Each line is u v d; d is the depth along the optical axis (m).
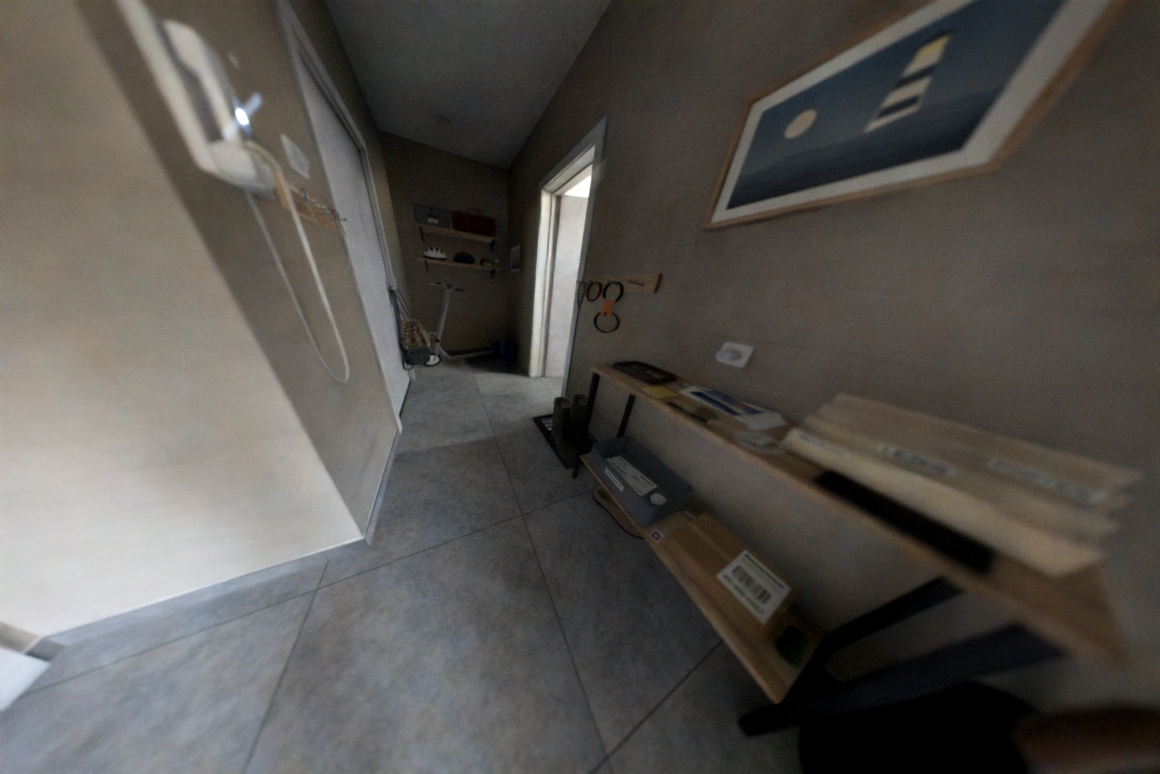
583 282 1.265
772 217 0.574
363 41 1.208
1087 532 0.262
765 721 0.466
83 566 0.492
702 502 0.832
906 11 0.380
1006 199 0.339
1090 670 0.324
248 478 0.546
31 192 0.291
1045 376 0.329
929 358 0.407
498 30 1.099
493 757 0.459
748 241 0.624
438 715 0.498
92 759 0.424
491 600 0.688
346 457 0.731
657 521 0.790
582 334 1.443
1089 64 0.289
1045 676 0.351
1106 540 0.308
